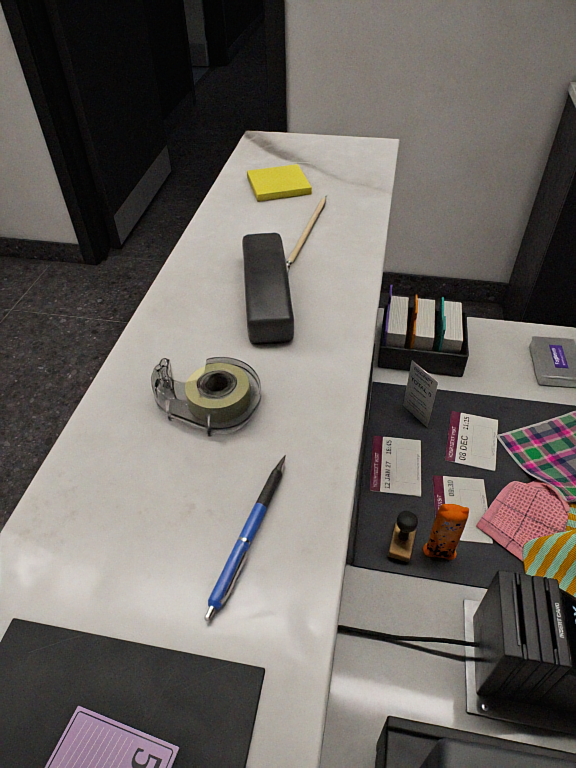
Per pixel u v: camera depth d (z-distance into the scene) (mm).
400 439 883
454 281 2304
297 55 1829
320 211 737
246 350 548
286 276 572
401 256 2281
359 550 753
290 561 393
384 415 921
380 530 774
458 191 2047
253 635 358
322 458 455
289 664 345
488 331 1067
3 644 354
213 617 366
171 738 316
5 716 325
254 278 568
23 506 429
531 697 601
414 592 714
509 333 1062
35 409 1974
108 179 2494
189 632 360
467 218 2114
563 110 1783
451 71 1778
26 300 2424
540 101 1791
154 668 342
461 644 641
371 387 970
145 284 2489
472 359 1014
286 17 1759
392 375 989
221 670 341
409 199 2104
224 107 3981
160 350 551
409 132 1934
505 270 2237
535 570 722
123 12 2481
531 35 1672
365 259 656
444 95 1831
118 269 2576
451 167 1991
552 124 1831
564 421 897
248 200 762
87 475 448
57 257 2615
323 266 647
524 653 538
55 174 2316
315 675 340
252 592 377
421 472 840
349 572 735
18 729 321
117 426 483
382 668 651
